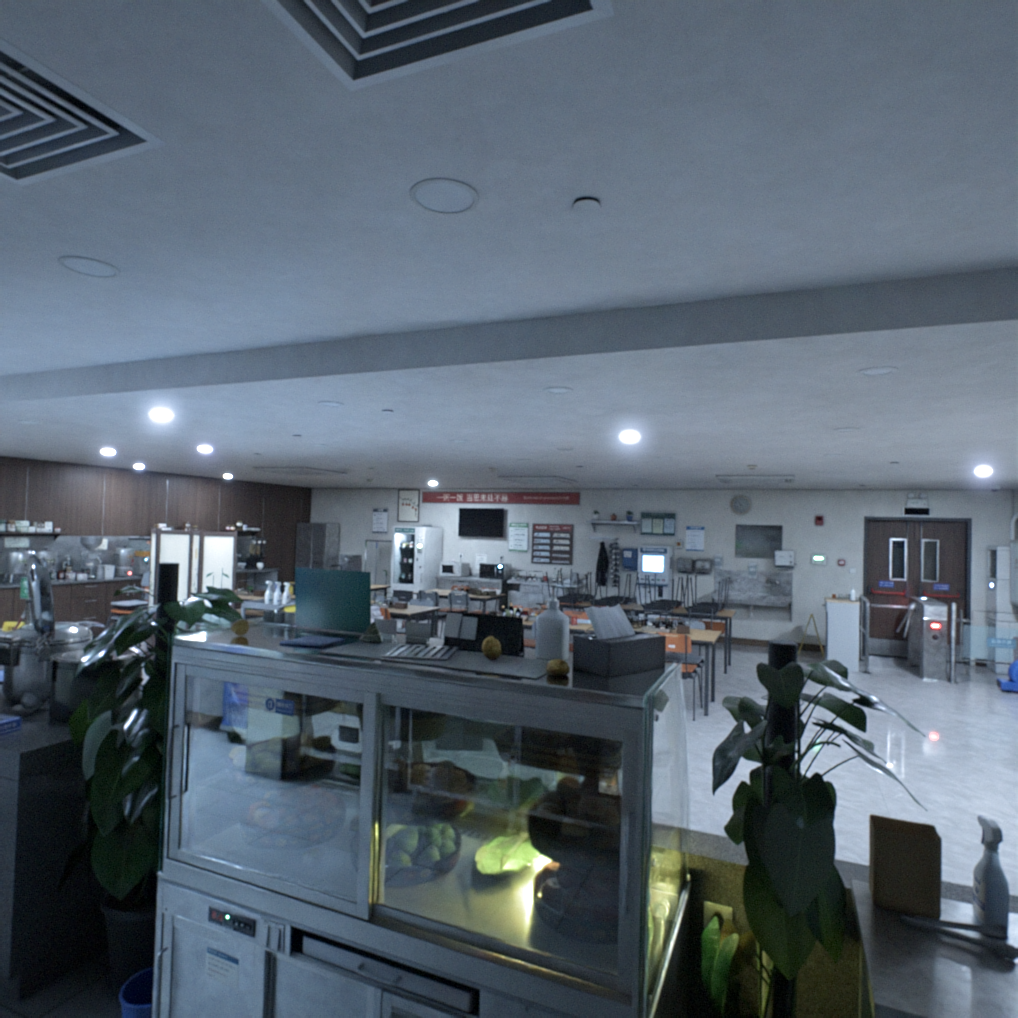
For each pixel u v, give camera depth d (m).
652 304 2.747
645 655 1.764
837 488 10.161
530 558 12.235
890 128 1.526
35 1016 2.331
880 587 10.098
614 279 2.487
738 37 1.261
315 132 1.607
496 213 1.993
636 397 3.757
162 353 3.799
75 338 3.533
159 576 2.561
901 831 1.829
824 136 1.564
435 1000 1.684
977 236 2.052
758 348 2.705
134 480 10.447
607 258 2.298
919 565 9.905
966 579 9.577
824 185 1.781
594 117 1.517
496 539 12.523
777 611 10.524
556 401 3.941
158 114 1.554
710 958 1.783
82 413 4.929
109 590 9.448
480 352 3.081
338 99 1.480
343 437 5.863
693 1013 2.121
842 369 3.001
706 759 5.198
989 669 9.231
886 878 1.752
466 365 3.130
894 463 6.536
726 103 1.455
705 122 1.524
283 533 13.547
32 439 6.722
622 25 1.239
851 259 2.248
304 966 1.866
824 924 1.658
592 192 1.853
